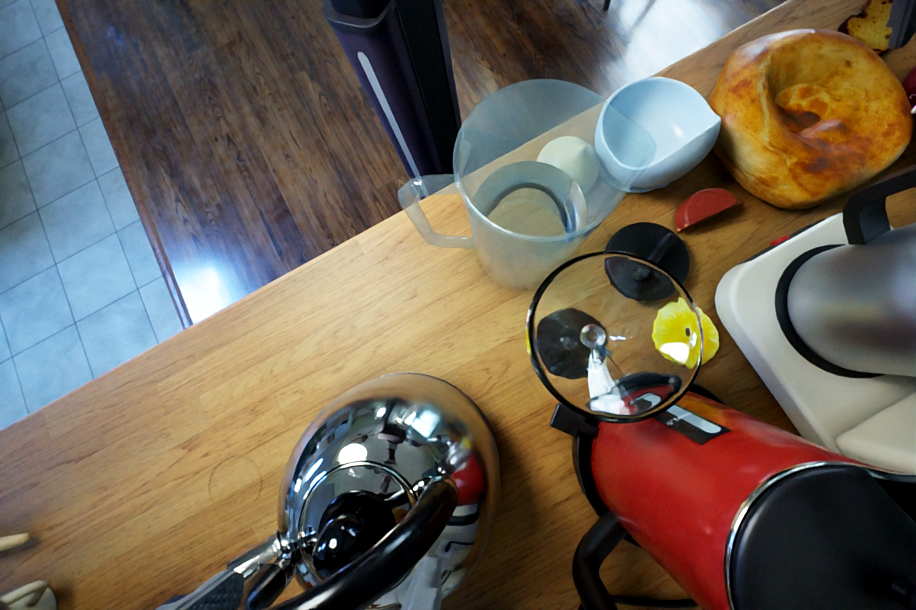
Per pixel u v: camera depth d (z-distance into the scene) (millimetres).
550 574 359
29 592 350
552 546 363
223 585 176
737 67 385
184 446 407
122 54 1642
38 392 1398
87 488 406
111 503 402
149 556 389
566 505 369
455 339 405
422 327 410
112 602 384
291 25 1602
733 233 403
